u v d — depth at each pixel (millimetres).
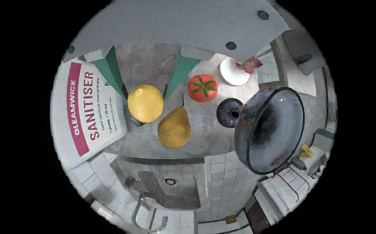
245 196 1430
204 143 234
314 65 102
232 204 1474
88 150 80
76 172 71
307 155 979
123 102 218
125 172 317
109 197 151
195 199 445
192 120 226
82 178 83
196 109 223
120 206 166
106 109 149
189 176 452
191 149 236
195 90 174
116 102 186
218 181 1300
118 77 82
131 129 228
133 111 121
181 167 306
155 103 128
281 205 394
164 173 449
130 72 208
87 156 75
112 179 238
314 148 1034
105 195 138
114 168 272
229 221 1353
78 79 65
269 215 429
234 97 220
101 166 213
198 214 1541
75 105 65
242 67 176
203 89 175
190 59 68
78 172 80
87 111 95
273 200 624
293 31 98
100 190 133
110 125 156
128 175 309
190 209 364
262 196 1001
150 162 320
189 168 308
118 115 190
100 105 131
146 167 309
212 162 1238
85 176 103
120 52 197
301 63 162
